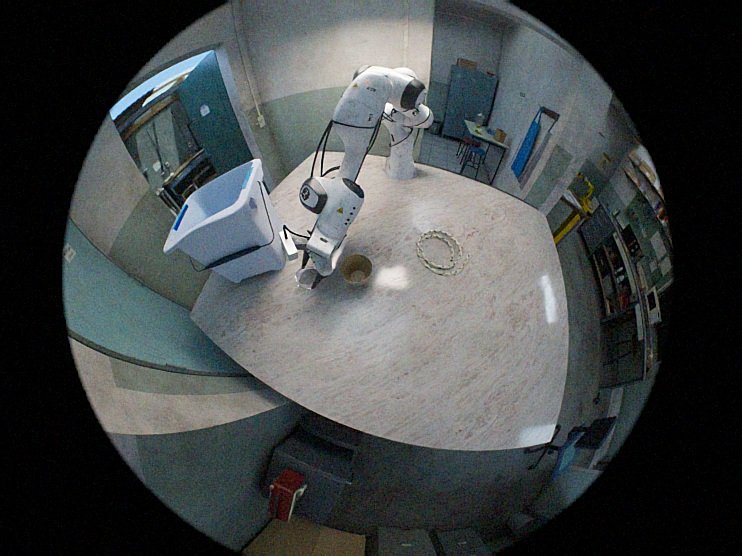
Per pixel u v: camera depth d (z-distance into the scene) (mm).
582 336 1080
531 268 591
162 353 276
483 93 1798
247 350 488
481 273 591
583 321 1161
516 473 557
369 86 253
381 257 633
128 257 422
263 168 1495
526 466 562
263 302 567
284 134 1306
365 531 425
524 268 593
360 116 301
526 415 333
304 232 702
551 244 653
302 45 495
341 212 407
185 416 159
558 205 2189
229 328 521
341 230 450
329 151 1054
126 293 287
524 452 664
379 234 681
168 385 194
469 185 841
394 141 683
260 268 573
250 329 522
